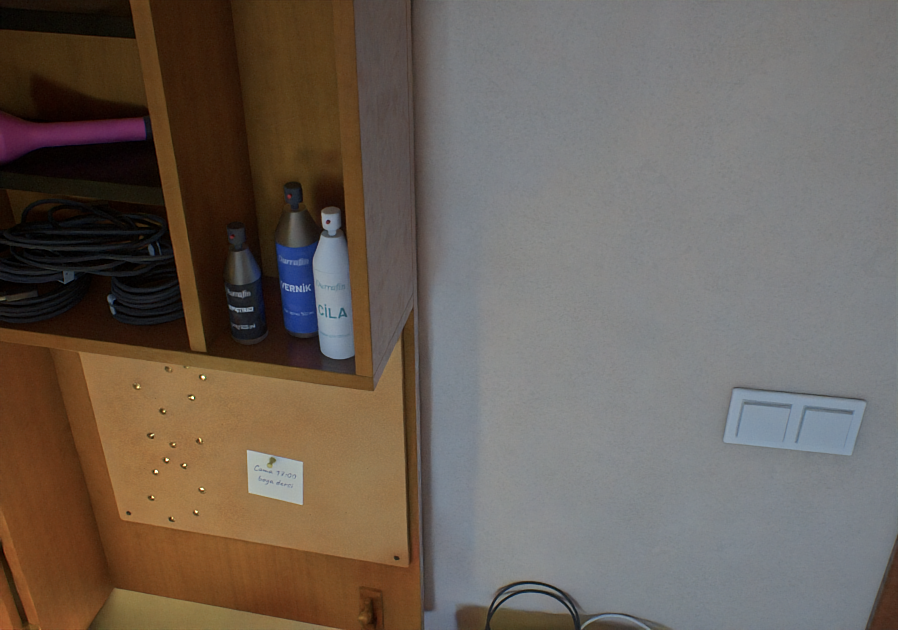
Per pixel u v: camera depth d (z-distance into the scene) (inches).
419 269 45.99
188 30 35.08
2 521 48.40
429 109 41.64
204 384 48.66
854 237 41.58
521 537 54.23
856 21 36.94
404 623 55.83
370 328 37.19
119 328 41.31
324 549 53.23
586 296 45.29
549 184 42.58
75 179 36.85
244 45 39.07
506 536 54.37
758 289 43.64
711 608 54.75
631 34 38.57
